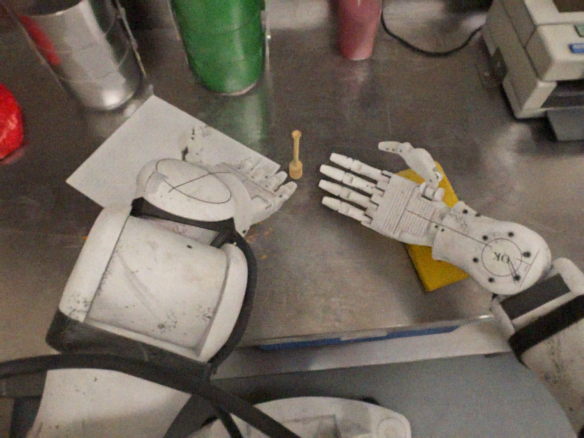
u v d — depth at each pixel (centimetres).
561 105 73.2
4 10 79.5
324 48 84.3
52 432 24.5
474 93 79.2
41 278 64.7
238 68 73.9
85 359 18.2
